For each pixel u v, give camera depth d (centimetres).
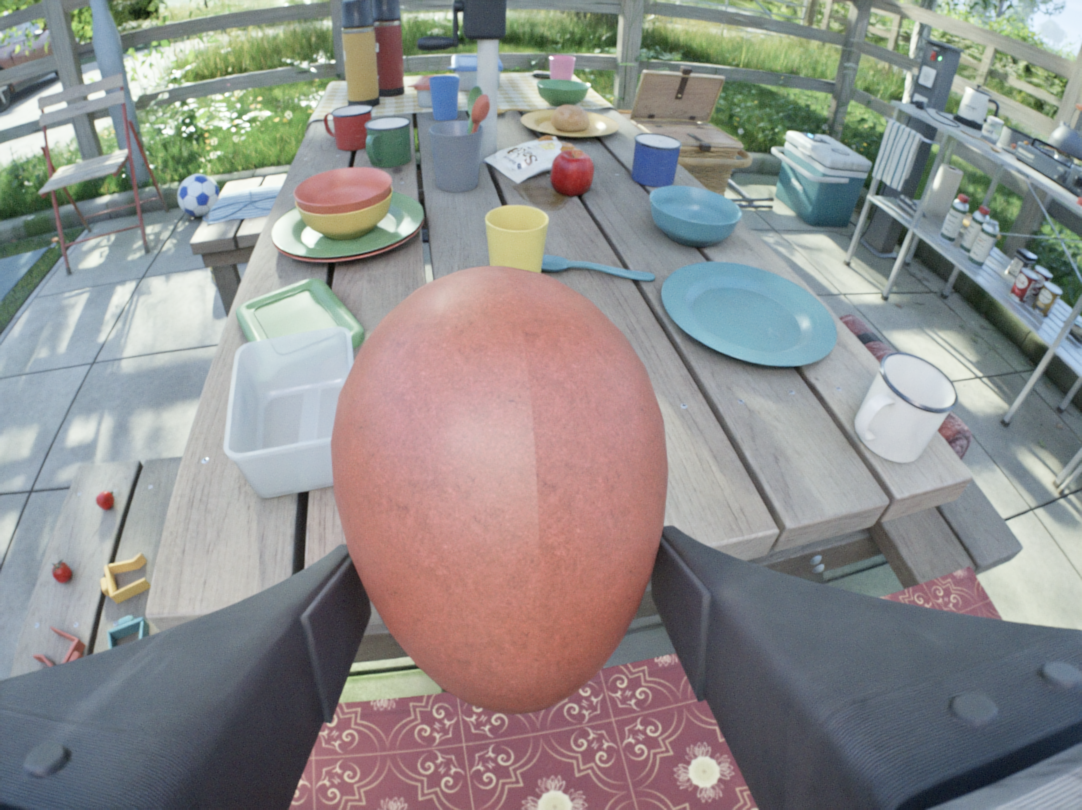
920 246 263.7
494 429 7.4
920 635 5.3
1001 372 195.9
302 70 270.6
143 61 436.3
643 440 8.5
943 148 179.0
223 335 63.2
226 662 5.7
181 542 42.4
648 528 8.5
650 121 168.4
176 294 204.3
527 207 67.9
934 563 78.6
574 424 7.7
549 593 7.5
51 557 69.8
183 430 151.5
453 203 91.6
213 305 199.0
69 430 147.6
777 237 264.1
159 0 364.0
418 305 8.8
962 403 179.4
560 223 87.4
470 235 83.1
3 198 252.9
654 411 9.0
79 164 209.0
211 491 46.6
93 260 226.6
